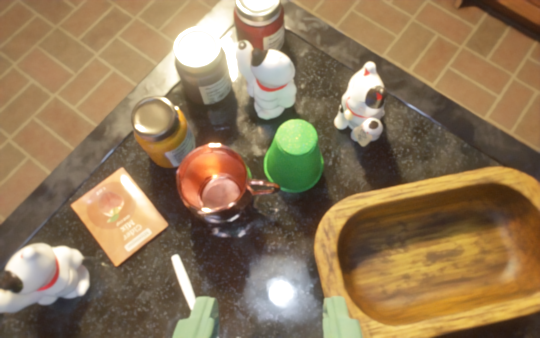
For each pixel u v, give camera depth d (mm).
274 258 592
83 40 1798
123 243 591
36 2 1861
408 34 1801
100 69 1753
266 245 597
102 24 1823
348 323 208
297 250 595
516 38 1792
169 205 616
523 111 1684
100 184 622
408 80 680
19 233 604
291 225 606
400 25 1815
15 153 1637
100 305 573
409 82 678
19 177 1606
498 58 1762
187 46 580
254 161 637
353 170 632
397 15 1831
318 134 651
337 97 671
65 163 637
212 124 657
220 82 615
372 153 641
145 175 631
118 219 602
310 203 616
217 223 567
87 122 1677
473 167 633
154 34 1806
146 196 621
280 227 605
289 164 552
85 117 1684
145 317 568
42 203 618
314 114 661
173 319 567
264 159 638
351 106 568
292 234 602
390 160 637
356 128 577
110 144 647
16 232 605
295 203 617
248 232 603
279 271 586
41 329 564
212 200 617
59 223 609
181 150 587
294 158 535
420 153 640
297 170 564
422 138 648
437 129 653
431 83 1726
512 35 1797
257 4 600
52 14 1840
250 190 546
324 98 670
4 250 597
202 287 580
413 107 665
